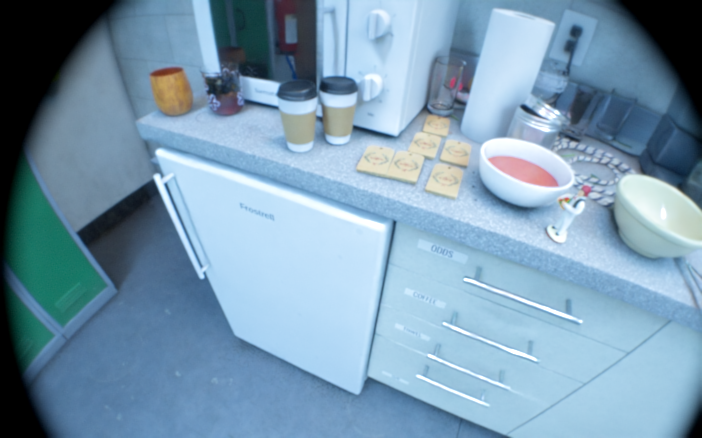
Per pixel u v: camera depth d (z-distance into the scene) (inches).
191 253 31.65
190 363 46.60
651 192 18.26
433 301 25.97
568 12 25.34
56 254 40.69
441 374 33.59
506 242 17.52
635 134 29.42
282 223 24.66
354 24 18.73
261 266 30.57
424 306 26.93
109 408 40.48
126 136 60.90
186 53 45.61
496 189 18.09
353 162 21.10
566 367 24.72
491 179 18.02
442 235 19.05
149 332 49.28
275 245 27.13
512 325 24.06
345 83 19.56
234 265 32.78
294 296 31.92
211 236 30.72
